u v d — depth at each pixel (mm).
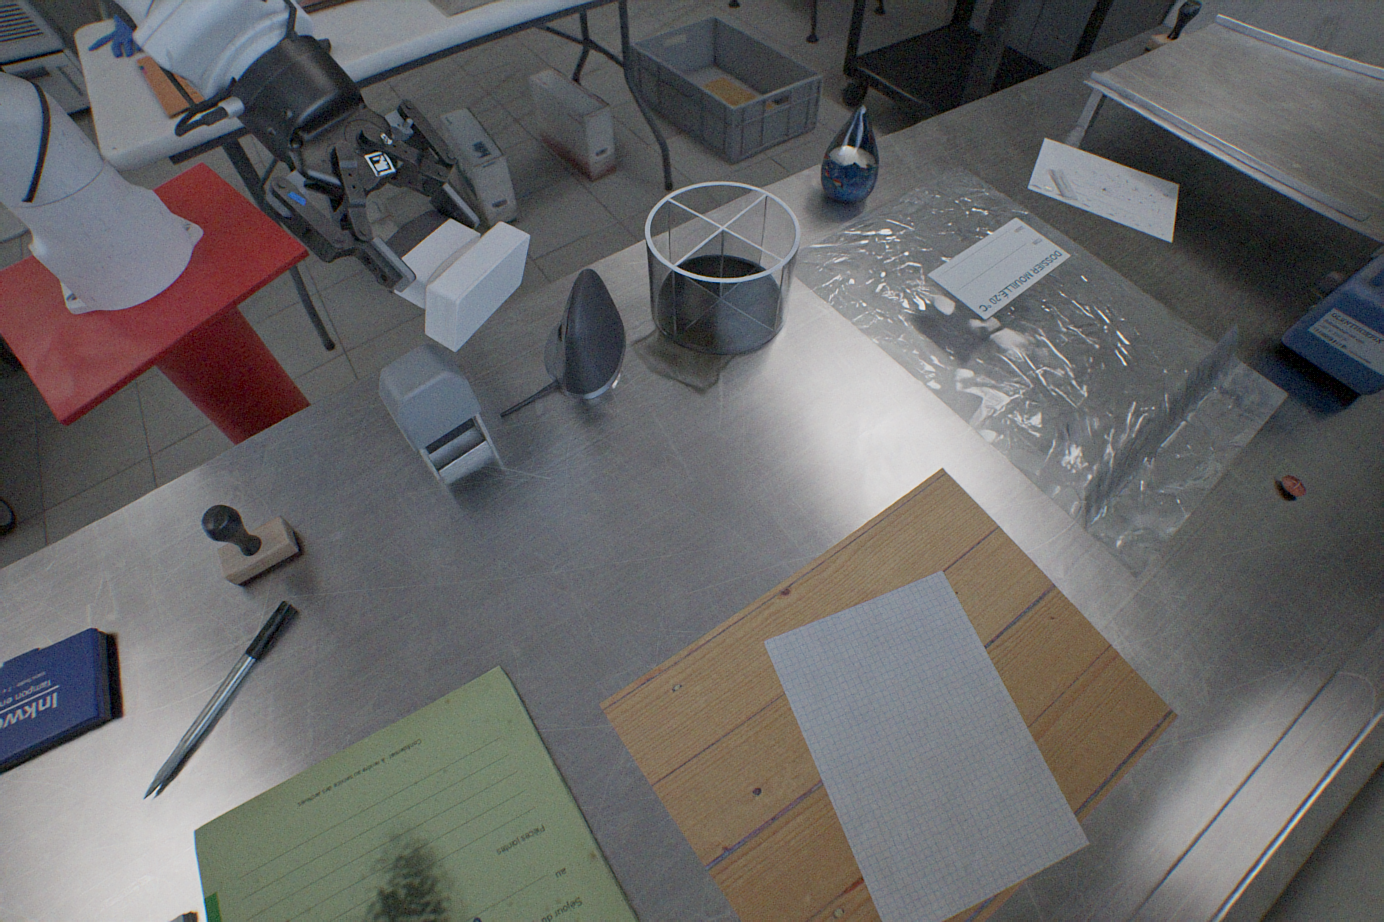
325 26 1369
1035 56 2460
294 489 538
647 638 469
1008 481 529
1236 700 426
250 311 1907
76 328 717
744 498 527
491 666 459
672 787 414
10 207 625
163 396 1739
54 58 2412
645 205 2100
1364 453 534
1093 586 477
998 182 742
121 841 393
